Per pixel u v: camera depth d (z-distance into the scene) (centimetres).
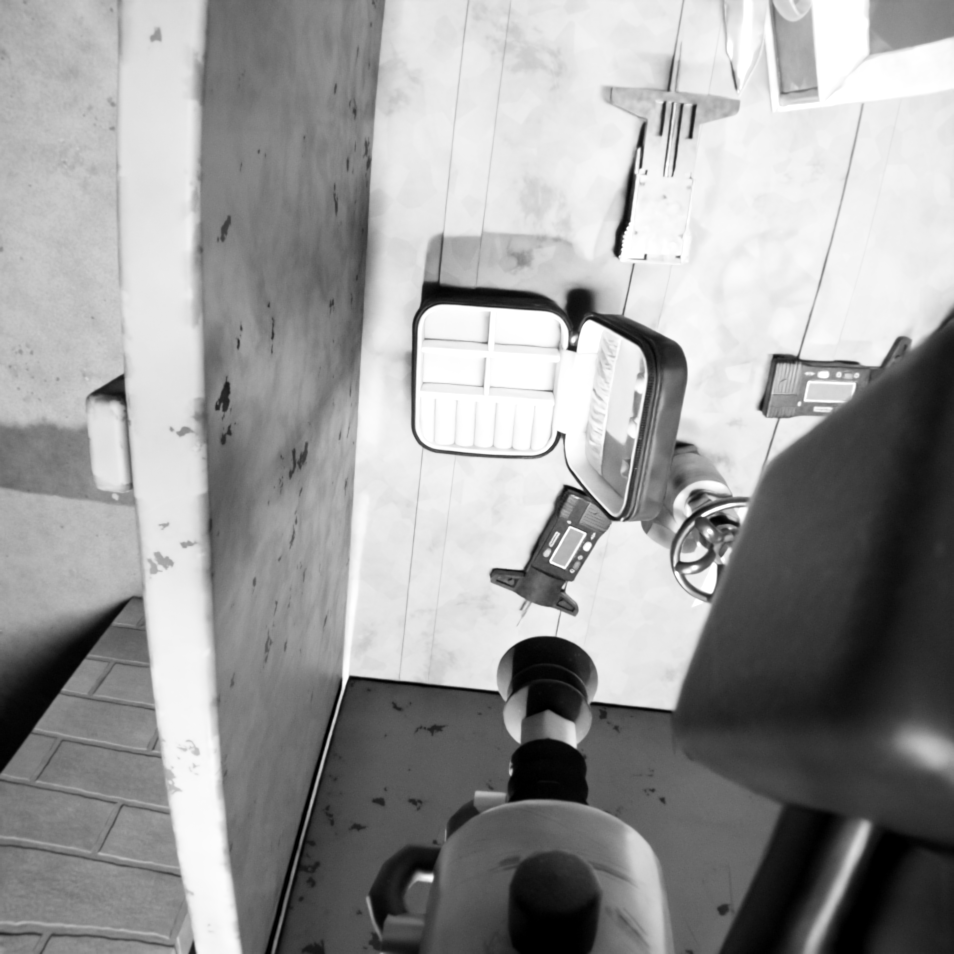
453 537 51.0
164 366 18.2
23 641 125.2
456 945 9.1
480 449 44.9
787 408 45.2
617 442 39.4
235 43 17.1
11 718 133.5
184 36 15.0
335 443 39.5
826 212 41.6
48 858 72.9
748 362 45.5
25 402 106.0
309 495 34.1
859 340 44.8
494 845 10.4
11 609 122.2
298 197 25.6
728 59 38.2
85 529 115.1
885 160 39.9
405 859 11.9
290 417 28.4
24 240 95.8
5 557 117.7
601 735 53.7
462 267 42.9
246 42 17.8
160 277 17.3
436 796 46.5
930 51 31.6
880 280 43.2
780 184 41.0
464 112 39.4
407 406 46.9
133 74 15.3
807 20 33.0
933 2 30.9
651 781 50.0
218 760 24.1
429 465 48.4
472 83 38.8
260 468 24.9
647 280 43.1
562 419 43.2
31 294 99.1
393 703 54.0
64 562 117.8
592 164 40.7
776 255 42.7
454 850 11.0
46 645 125.4
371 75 36.6
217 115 16.9
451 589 52.9
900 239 42.1
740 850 45.0
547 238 42.5
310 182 27.1
